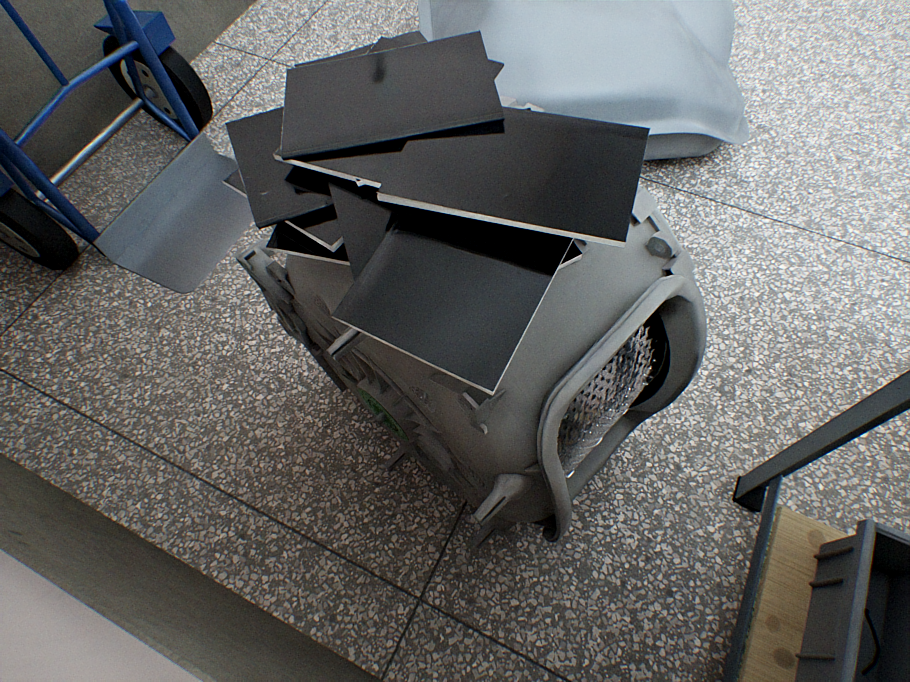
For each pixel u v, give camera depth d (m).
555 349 0.570
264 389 1.075
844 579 0.641
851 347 1.075
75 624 0.398
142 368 1.105
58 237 1.102
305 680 0.578
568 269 0.581
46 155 1.287
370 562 0.922
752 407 1.026
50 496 0.851
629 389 0.695
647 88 1.003
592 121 0.524
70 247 1.138
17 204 1.039
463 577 0.907
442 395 0.556
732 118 1.130
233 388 1.078
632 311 0.576
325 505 0.968
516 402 0.554
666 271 0.623
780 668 0.680
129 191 1.327
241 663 0.509
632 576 0.899
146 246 1.242
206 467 1.007
